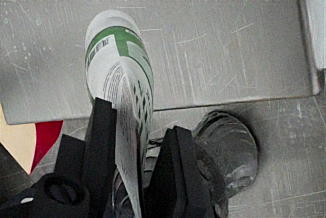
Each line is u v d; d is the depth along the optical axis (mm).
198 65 343
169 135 156
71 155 140
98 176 122
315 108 412
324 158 419
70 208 112
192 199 128
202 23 333
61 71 422
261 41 312
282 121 432
